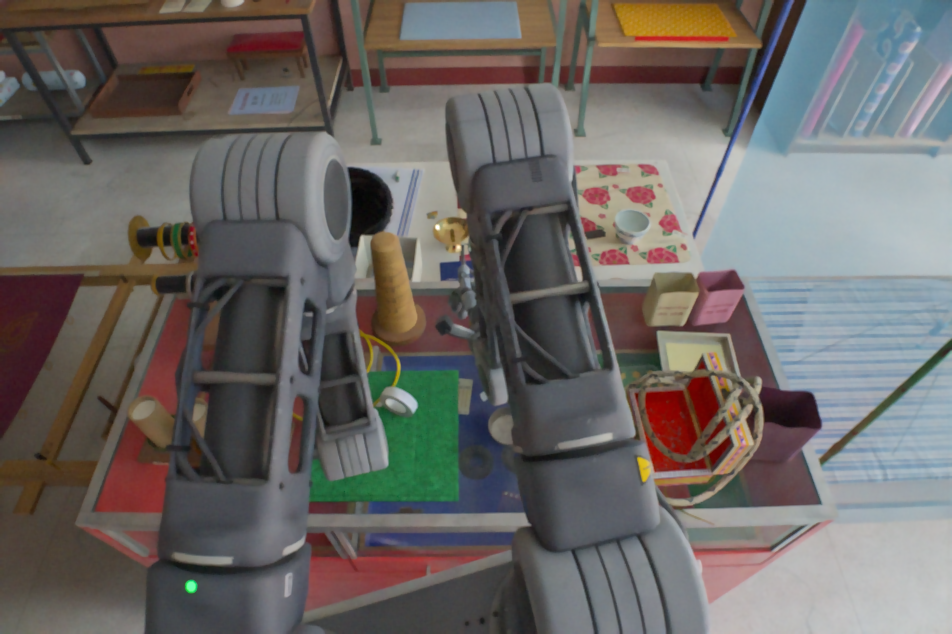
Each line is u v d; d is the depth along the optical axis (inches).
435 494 35.15
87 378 55.39
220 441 14.47
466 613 21.40
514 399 16.48
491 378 27.39
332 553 40.26
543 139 17.50
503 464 46.33
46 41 109.09
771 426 32.91
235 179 15.26
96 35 117.60
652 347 52.99
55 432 51.78
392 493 35.22
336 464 24.55
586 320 18.58
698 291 40.07
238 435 14.49
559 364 16.03
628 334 51.36
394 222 58.90
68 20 90.59
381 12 108.57
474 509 44.71
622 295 47.08
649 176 62.98
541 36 101.77
